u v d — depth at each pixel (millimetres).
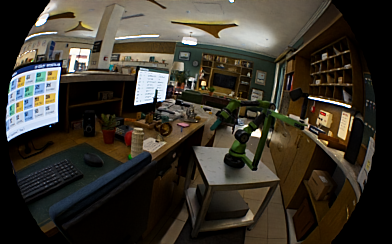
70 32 4626
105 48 3234
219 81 6932
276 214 1369
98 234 259
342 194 440
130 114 1421
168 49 7457
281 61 4828
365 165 260
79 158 579
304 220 875
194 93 4616
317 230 508
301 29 2477
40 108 462
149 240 951
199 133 1811
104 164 604
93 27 4728
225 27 4055
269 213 1399
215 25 4066
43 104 479
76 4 2071
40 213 173
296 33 2846
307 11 1562
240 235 1103
